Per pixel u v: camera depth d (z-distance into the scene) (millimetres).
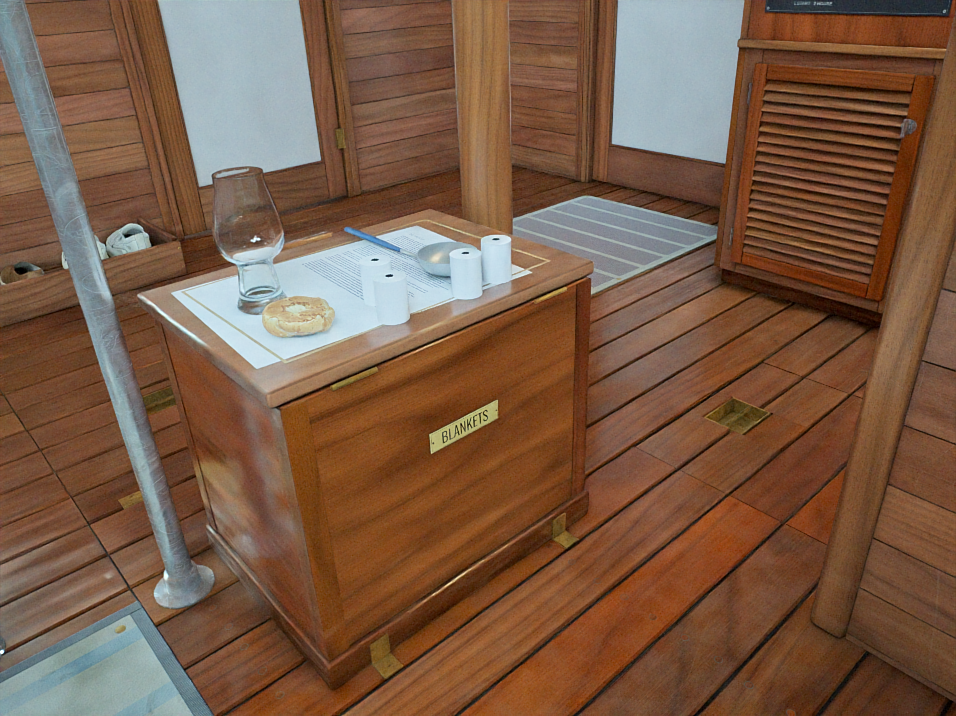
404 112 3210
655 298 2123
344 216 2921
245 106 2750
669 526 1282
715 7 2566
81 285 930
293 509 892
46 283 2156
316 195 3059
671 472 1419
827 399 1620
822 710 971
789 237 1942
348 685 1024
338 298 1012
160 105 2542
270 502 957
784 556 1209
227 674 1048
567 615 1118
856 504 960
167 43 2497
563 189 3138
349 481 916
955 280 792
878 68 1659
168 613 1151
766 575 1174
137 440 1043
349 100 3003
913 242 799
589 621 1106
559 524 1260
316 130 2974
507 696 1000
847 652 1041
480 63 1209
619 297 2137
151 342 1994
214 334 928
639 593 1151
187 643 1099
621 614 1116
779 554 1213
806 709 966
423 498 1020
